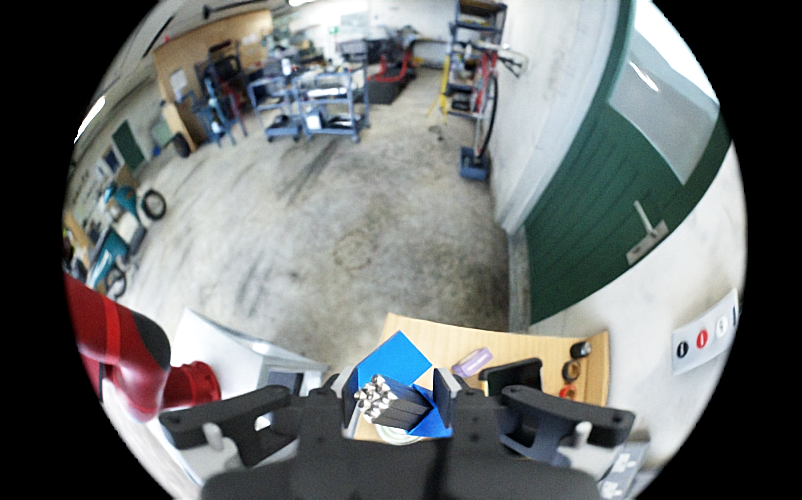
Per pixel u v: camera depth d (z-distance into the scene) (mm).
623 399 186
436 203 1692
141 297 970
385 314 1203
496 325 1171
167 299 1053
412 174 1882
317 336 1105
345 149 2102
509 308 1229
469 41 893
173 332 916
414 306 1236
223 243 1415
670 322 144
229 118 2721
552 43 595
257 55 2916
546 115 811
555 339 390
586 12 245
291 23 3678
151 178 2226
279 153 2108
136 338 103
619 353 265
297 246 1432
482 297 1272
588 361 339
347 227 1536
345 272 1340
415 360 119
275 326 1109
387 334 405
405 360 119
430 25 3748
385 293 1275
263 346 905
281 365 545
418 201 1697
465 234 1534
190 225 1513
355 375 101
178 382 234
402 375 115
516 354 379
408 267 1376
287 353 913
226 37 1788
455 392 76
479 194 1777
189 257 1311
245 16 1791
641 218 344
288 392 61
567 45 474
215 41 1608
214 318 1068
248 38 2329
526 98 1067
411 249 1451
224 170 1999
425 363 118
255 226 1521
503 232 1559
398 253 1431
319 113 1946
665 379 98
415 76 3693
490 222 1608
